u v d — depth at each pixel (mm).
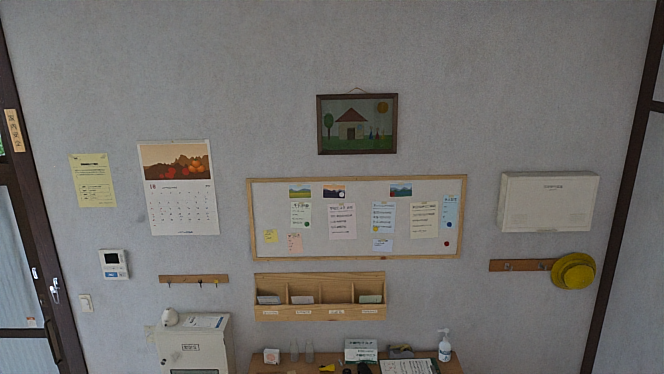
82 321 2623
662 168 1987
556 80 2116
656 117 2019
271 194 2326
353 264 2466
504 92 2140
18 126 2208
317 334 2627
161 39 2080
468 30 2047
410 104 2166
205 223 2391
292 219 2370
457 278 2487
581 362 2672
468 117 2183
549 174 2212
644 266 2117
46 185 2335
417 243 2409
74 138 2247
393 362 2547
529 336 2612
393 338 2629
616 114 2166
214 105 2181
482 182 2295
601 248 2412
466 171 2276
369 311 2457
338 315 2469
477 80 2123
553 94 2139
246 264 2476
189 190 2329
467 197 2324
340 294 2521
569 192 2204
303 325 2607
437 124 2197
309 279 2491
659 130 2001
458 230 2374
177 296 2553
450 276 2483
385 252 2430
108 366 2733
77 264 2493
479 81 2124
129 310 2591
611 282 2372
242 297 2549
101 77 2143
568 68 2097
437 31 2051
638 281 2161
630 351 2225
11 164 2311
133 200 2357
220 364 2496
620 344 2306
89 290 2549
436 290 2515
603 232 2380
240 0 2018
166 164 2284
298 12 2032
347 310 2457
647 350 2099
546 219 2252
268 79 2136
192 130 2225
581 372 2677
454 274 2479
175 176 2305
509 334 2609
